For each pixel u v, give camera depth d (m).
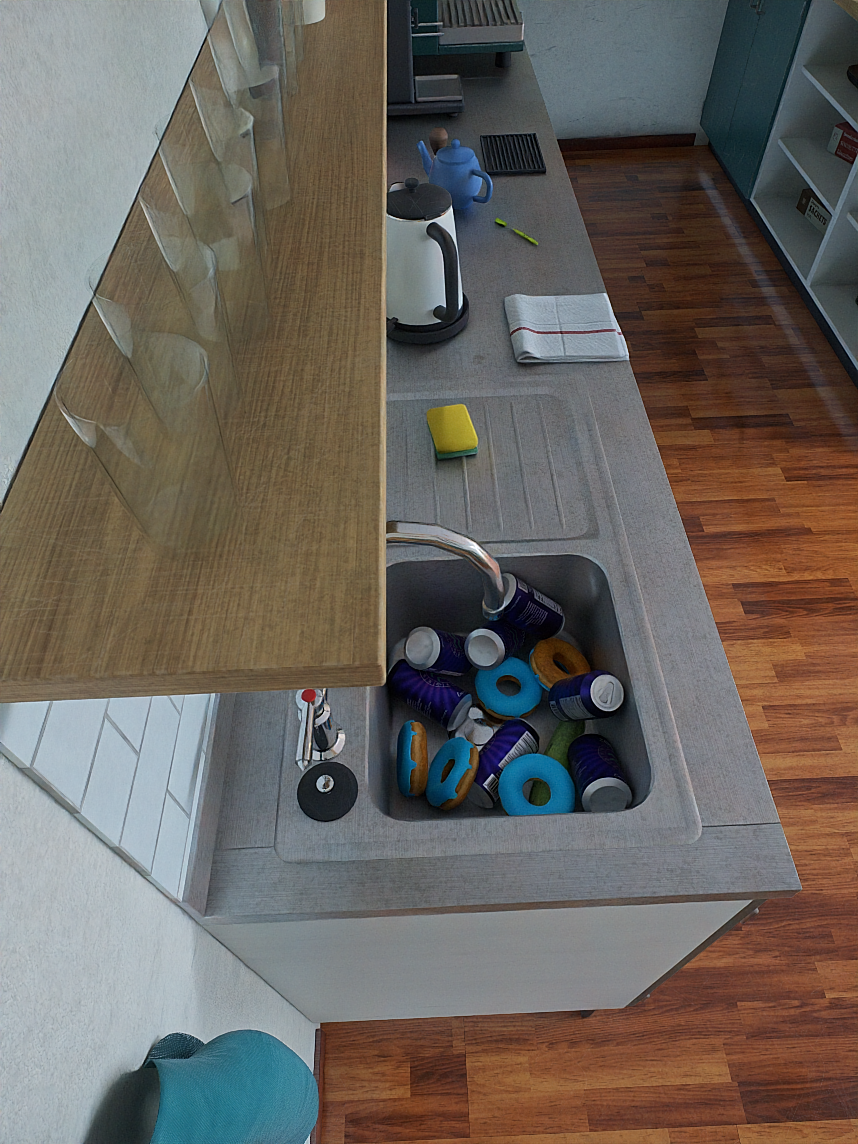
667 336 2.827
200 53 0.913
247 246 0.625
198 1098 0.546
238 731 0.875
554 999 1.265
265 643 0.380
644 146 3.814
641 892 0.754
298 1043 1.247
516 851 0.781
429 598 1.089
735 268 3.107
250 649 0.378
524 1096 1.385
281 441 0.474
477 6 2.131
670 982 1.495
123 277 0.599
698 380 2.661
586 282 1.445
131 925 0.607
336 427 0.481
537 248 1.527
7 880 0.437
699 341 2.803
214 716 0.821
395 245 1.224
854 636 1.985
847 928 1.548
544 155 1.789
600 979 1.125
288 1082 0.647
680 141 3.802
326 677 0.380
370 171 0.704
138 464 0.464
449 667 1.040
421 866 0.775
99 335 0.551
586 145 3.799
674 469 2.388
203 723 0.792
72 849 0.516
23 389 0.479
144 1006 0.625
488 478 1.128
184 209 0.667
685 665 0.915
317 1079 1.360
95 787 0.537
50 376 0.515
